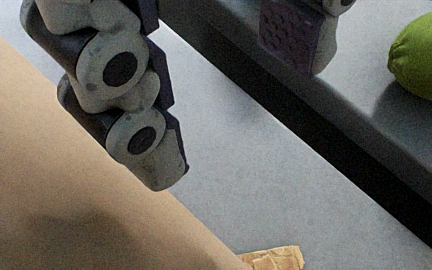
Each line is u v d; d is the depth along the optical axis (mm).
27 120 177
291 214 326
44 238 131
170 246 170
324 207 330
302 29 158
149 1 102
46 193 148
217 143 341
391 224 330
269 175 335
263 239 318
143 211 178
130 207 174
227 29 406
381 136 360
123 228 160
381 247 323
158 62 114
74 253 134
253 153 340
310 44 159
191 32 515
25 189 143
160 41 369
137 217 171
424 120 363
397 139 355
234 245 314
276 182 334
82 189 163
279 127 350
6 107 175
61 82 130
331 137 464
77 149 184
